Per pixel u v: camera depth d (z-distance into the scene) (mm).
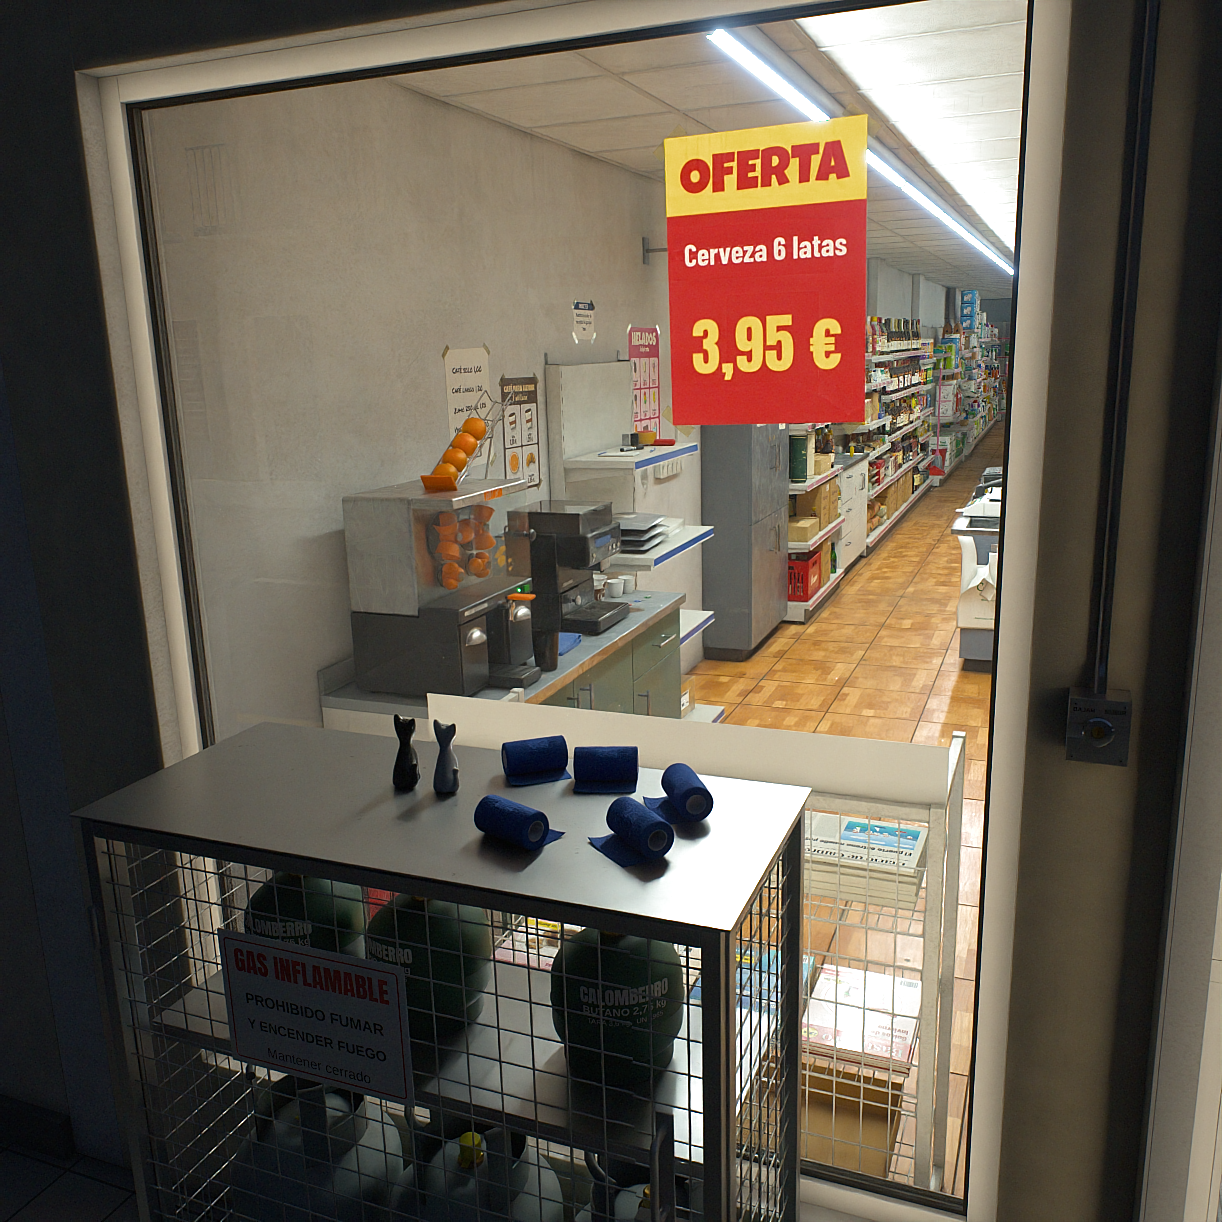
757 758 1962
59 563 2192
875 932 3469
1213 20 1287
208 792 1746
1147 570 1446
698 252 1657
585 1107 1571
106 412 2058
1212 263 1342
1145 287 1374
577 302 4574
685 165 1635
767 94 3598
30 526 2199
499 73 3221
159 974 2353
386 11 1671
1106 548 1445
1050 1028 1635
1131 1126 1622
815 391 1638
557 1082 1626
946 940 2273
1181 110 1319
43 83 1943
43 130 1966
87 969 2439
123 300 2042
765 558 6565
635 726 2040
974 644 6076
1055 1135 1670
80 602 2194
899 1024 2144
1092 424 1432
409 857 1501
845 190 1559
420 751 1899
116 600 2156
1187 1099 1497
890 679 6042
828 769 1916
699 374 1698
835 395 1628
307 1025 1592
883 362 10469
